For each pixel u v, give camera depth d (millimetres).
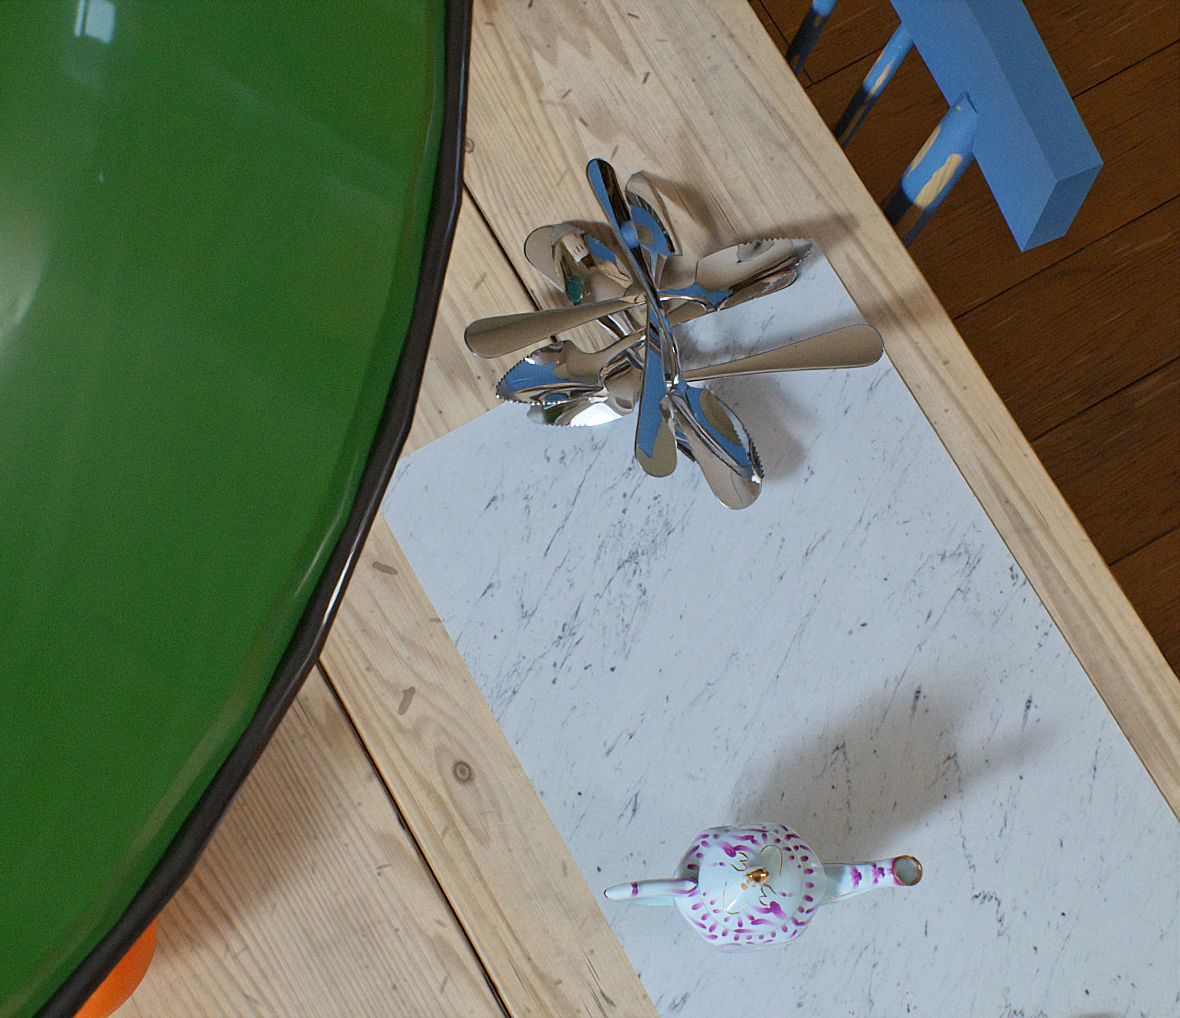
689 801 997
